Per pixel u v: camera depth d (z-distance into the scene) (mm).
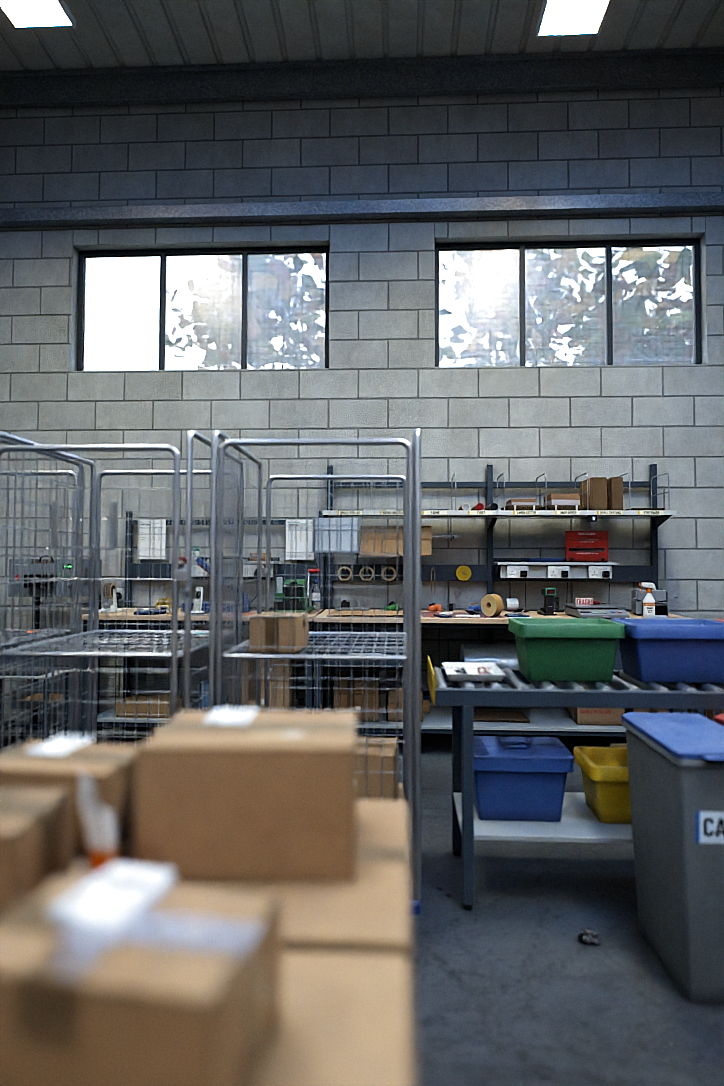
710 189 5117
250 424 5229
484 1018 1896
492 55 5104
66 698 4572
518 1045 1791
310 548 5104
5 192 5398
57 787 1020
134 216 5232
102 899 635
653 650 2604
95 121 5381
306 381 5219
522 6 4698
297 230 5266
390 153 5251
